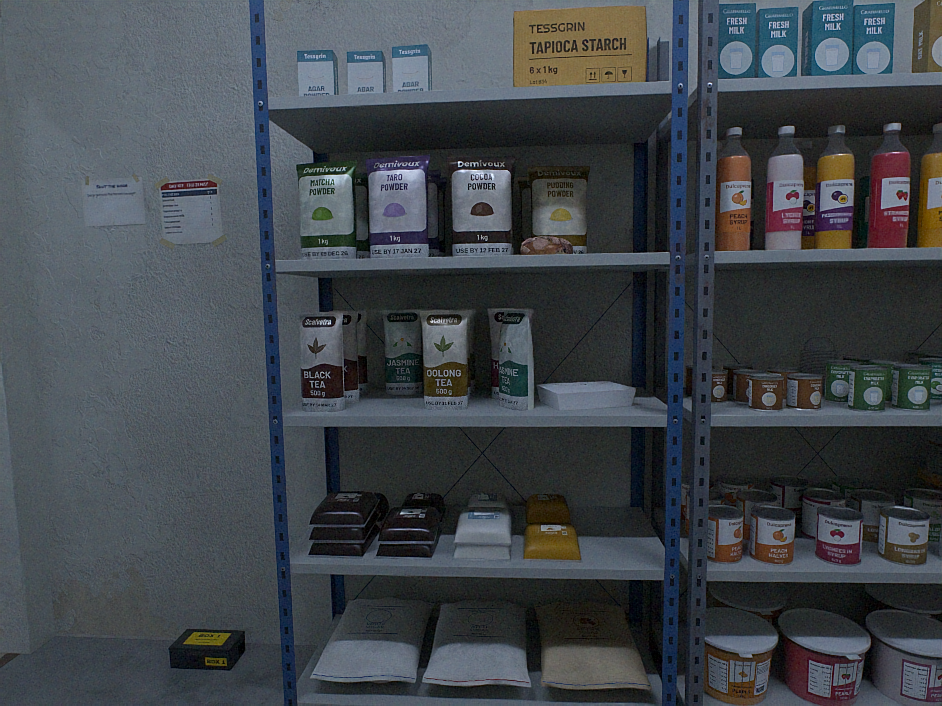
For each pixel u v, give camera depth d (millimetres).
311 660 1738
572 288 1843
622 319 1841
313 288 1902
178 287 1935
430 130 1610
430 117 1493
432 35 1799
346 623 1738
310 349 1511
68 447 2019
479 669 1566
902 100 1402
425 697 1569
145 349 1964
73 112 1903
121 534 2036
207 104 1869
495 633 1673
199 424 1976
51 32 1883
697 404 1401
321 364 1509
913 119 1559
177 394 1971
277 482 1496
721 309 1816
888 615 1622
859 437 1823
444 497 1939
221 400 1962
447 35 1796
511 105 1409
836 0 1365
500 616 1759
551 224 1588
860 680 1506
